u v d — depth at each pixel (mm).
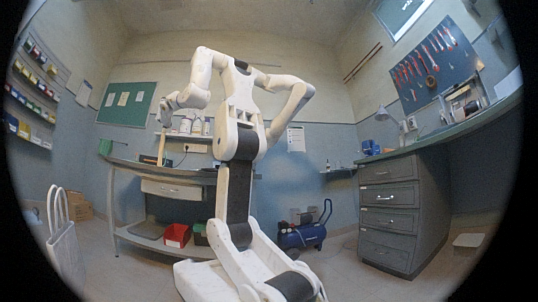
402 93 1207
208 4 1799
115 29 1512
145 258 662
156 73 1795
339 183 1651
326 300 263
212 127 1668
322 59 2377
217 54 767
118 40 1671
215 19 2069
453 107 483
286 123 901
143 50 1904
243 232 535
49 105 550
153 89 1692
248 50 2173
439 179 520
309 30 2297
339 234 1391
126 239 587
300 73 2165
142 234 755
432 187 490
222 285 328
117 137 1382
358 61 1932
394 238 510
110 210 637
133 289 270
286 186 1557
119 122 1443
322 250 1101
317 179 1635
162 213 1210
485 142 279
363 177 933
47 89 496
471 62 391
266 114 1834
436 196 472
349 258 829
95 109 1403
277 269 412
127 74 1708
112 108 1478
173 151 1489
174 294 390
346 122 1991
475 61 348
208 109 1738
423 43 861
